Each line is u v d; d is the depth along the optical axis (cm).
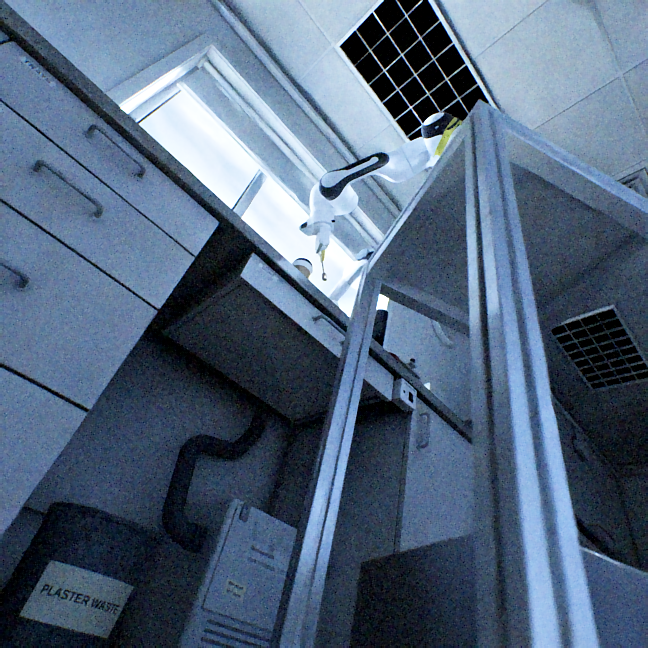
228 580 92.1
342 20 245.6
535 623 18.7
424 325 289.6
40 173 68.7
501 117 63.2
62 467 104.9
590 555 31.6
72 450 107.8
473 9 229.4
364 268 91.5
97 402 116.2
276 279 102.3
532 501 22.6
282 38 259.1
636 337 378.1
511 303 33.3
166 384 133.1
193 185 90.5
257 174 233.9
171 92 204.3
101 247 72.0
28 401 56.4
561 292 85.1
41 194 67.7
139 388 126.3
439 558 36.8
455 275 87.5
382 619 40.9
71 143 74.9
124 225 76.8
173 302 121.7
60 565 63.6
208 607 87.2
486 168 48.1
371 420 135.6
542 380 29.2
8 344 57.1
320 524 54.9
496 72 249.0
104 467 111.7
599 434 501.6
